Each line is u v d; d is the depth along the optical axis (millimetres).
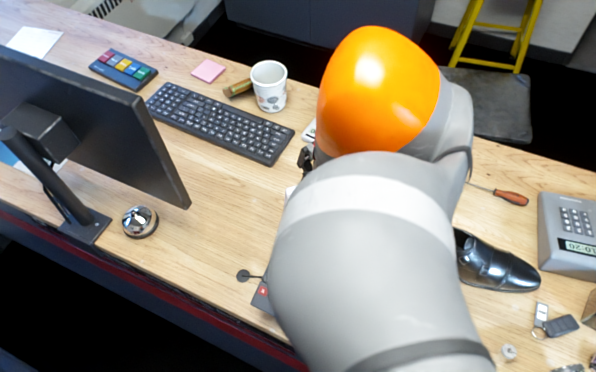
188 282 985
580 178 1081
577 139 2323
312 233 288
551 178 1085
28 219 1400
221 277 987
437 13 2730
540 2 2064
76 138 891
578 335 883
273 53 2825
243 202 1093
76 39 1478
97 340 1879
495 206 1050
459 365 232
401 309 248
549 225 959
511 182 1084
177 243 1040
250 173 1141
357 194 297
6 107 946
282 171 1139
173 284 1001
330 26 2563
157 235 1055
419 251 272
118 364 1821
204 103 1259
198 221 1070
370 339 246
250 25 2849
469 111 440
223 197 1105
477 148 1146
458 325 249
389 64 402
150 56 1414
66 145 875
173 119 1229
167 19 2456
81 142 905
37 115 846
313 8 2521
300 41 2837
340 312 259
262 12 2718
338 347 259
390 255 266
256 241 1032
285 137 1176
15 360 1848
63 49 1453
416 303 250
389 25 2380
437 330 242
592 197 1050
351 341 252
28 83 793
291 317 286
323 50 2807
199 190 1120
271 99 1196
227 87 1281
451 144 427
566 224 959
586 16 2375
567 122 2388
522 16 2519
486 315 912
